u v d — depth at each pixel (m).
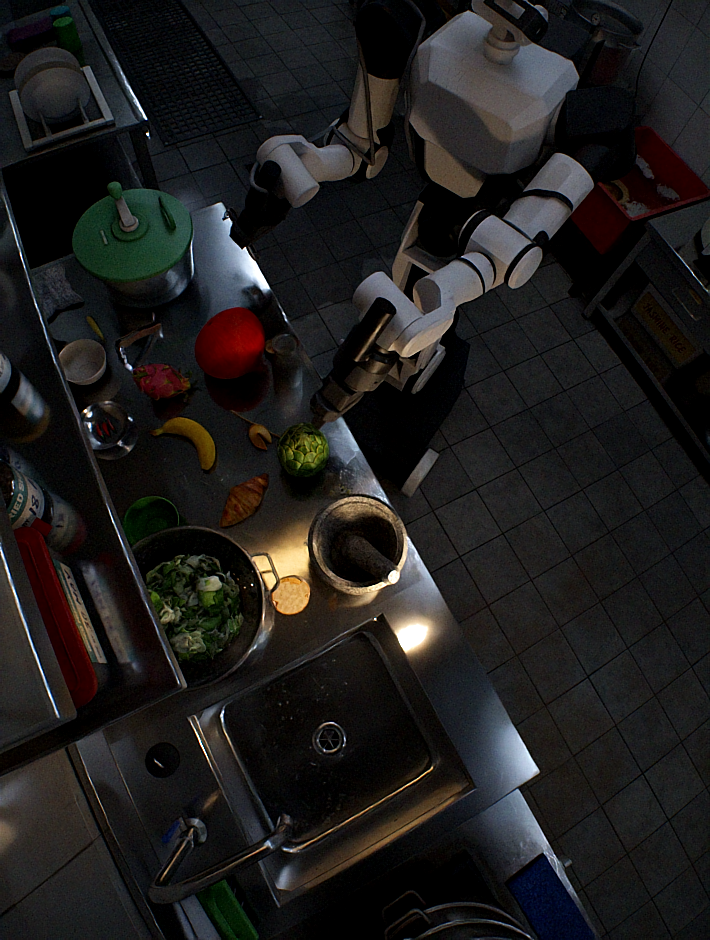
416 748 1.102
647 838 1.659
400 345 0.747
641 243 1.907
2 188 0.785
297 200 0.943
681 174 2.073
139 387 1.040
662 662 1.876
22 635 0.287
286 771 1.061
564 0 2.160
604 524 2.040
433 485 2.017
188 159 2.459
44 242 2.215
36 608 0.310
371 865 0.856
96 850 0.694
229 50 2.796
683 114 1.971
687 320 1.863
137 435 1.074
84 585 0.600
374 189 2.505
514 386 2.208
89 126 1.330
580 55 0.868
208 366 1.040
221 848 0.841
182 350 1.151
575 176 0.810
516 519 2.006
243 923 0.772
